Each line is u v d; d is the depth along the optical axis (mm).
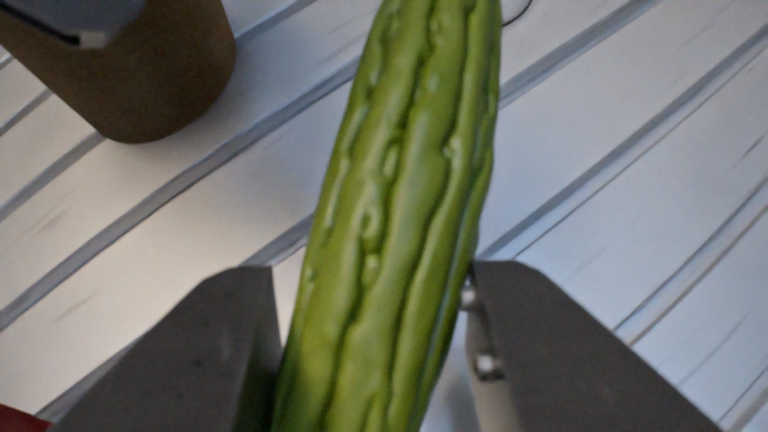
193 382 91
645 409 84
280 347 131
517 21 280
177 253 246
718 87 269
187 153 266
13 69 308
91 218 257
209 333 103
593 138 249
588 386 89
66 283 245
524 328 104
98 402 85
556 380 91
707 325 211
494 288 116
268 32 292
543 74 280
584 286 224
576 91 260
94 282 244
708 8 276
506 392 92
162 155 267
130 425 81
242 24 296
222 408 85
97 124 254
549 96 260
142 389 88
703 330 211
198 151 266
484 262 125
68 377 227
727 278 218
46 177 276
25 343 235
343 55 280
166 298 238
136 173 265
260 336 108
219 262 242
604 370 93
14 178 273
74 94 224
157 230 251
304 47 285
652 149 245
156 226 252
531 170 246
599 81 261
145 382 90
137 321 235
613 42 270
